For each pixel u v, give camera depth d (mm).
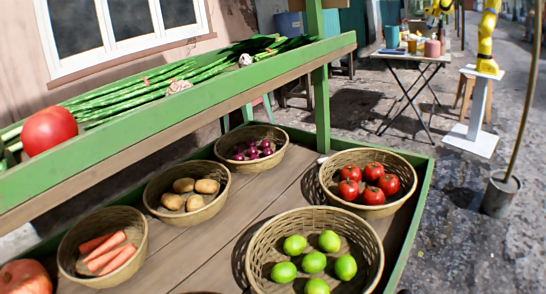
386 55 1675
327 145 836
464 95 1906
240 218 630
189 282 463
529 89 752
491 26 1229
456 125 1927
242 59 426
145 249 525
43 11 1210
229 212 656
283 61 393
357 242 477
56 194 179
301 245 479
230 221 624
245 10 2448
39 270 392
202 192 719
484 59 1384
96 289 439
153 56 1820
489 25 1233
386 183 581
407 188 575
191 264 508
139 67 1751
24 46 1120
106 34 1578
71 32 1397
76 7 1383
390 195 582
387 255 440
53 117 195
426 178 559
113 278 435
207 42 2176
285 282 417
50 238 532
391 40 1801
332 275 429
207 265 502
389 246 459
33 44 1162
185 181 741
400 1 8191
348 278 395
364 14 5268
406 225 496
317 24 681
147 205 626
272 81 380
